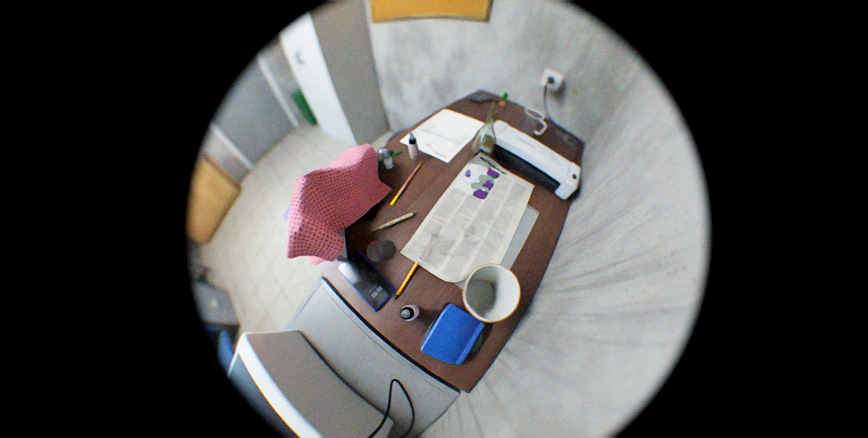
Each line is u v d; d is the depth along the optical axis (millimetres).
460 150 559
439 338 285
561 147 618
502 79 689
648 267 117
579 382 116
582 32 269
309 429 118
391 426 249
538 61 503
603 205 291
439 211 461
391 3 439
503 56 572
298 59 634
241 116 948
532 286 395
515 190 502
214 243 1042
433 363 321
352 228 434
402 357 354
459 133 597
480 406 227
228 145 977
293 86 1352
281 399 131
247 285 948
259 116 1196
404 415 288
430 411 298
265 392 127
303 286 1025
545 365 188
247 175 1472
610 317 140
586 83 450
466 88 852
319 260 392
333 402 216
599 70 361
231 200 1232
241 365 143
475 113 666
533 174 502
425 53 743
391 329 346
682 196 87
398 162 528
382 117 1478
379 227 429
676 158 99
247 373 142
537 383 171
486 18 414
